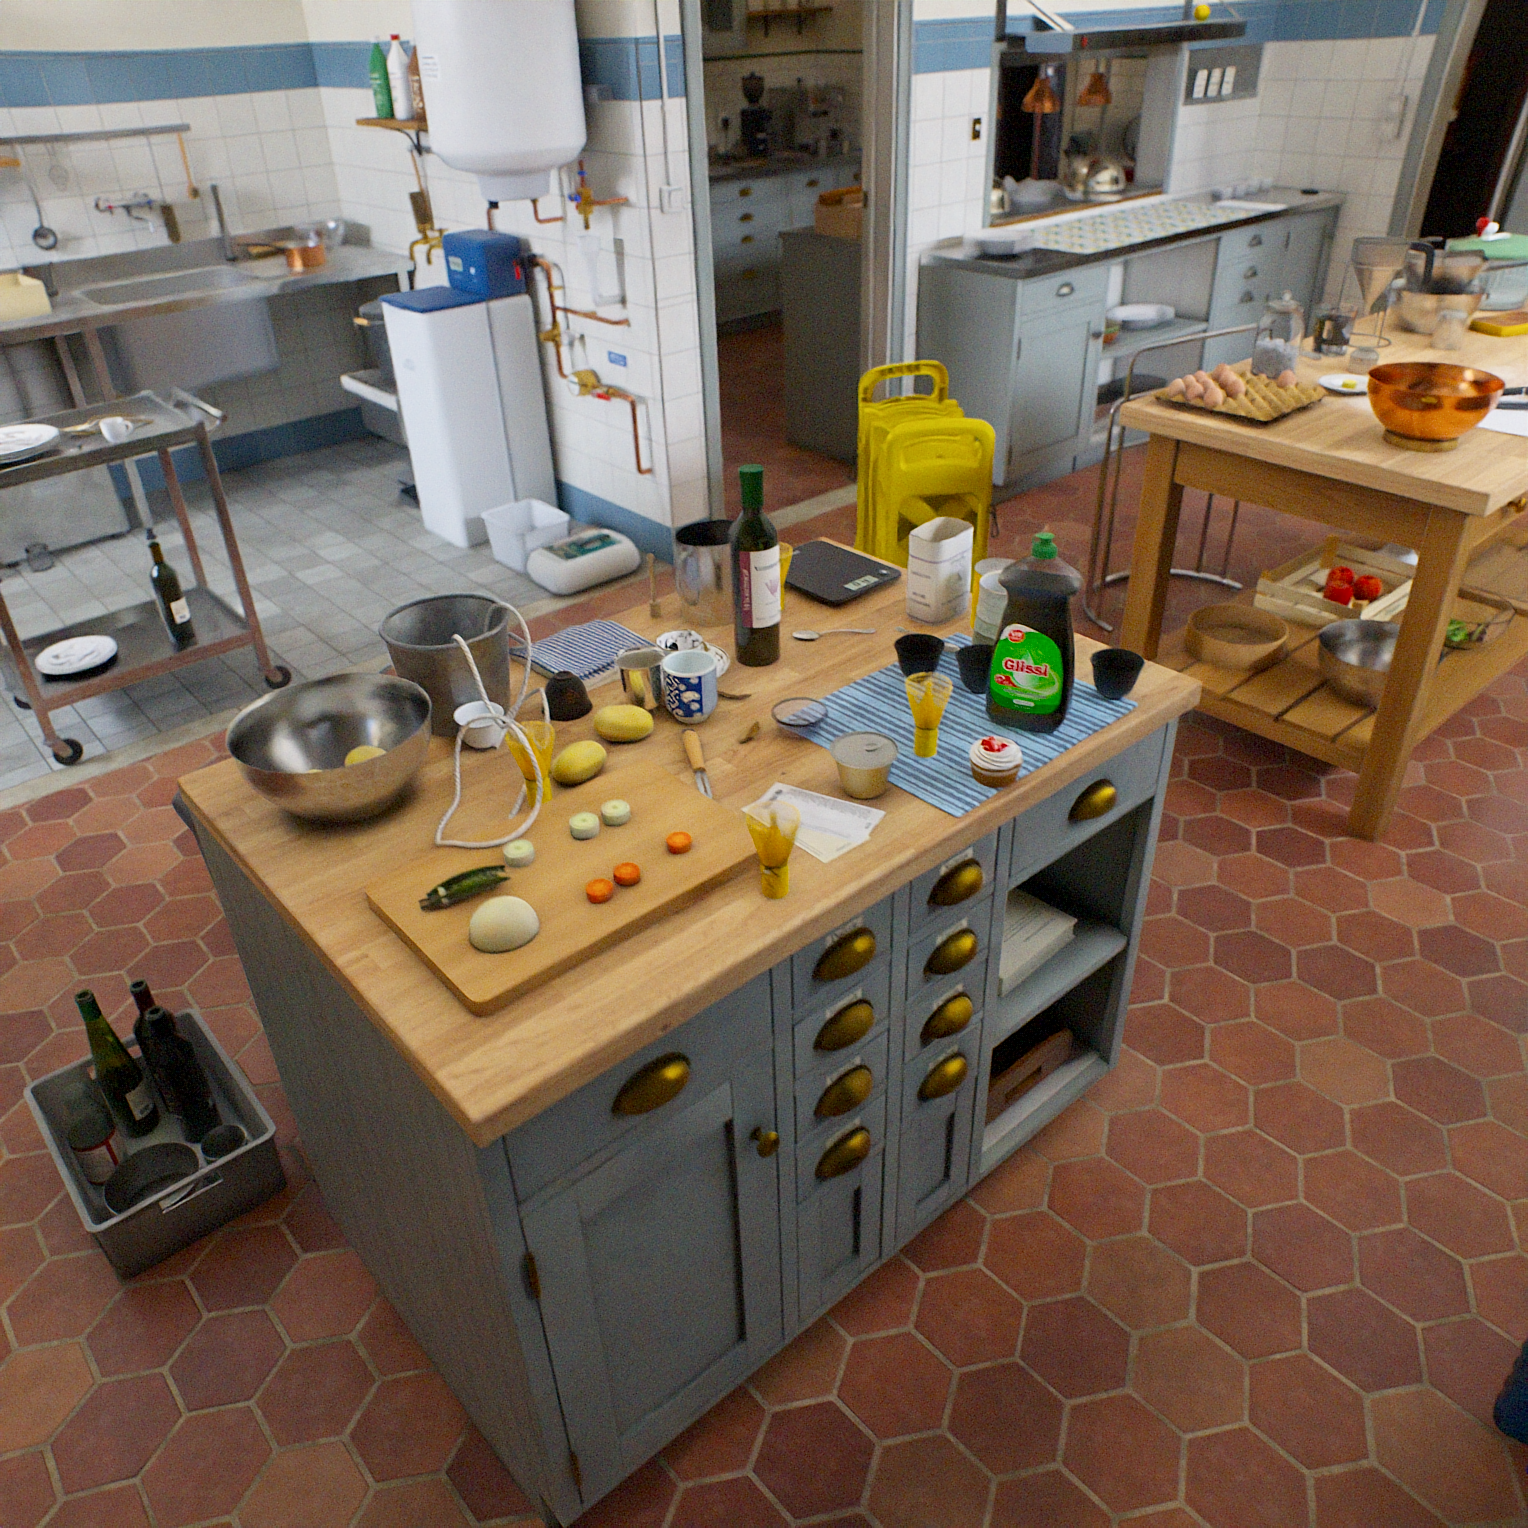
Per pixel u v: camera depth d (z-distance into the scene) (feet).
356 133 16.510
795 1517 5.436
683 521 14.316
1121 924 6.614
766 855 4.377
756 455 17.884
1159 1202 6.769
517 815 4.899
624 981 4.154
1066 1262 6.477
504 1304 4.336
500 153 11.726
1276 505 9.053
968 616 6.441
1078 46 14.128
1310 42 17.799
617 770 5.155
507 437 15.055
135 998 7.109
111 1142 6.866
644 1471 5.636
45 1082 7.201
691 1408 5.427
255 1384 6.060
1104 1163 7.007
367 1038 4.419
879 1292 6.373
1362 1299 6.209
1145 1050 7.728
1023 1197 6.834
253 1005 8.394
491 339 14.433
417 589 14.231
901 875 4.692
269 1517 5.521
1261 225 17.074
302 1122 6.394
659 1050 4.255
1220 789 10.148
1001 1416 5.788
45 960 8.875
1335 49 17.588
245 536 15.854
